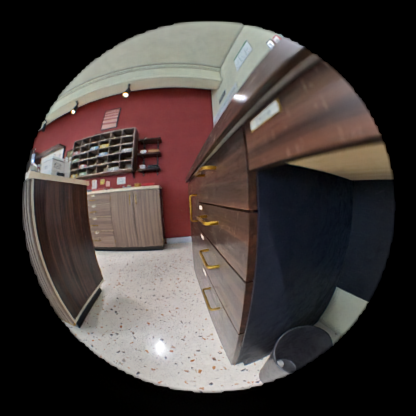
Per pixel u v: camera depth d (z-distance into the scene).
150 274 1.155
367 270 0.212
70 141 1.445
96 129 1.611
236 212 0.243
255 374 0.203
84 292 0.481
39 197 0.255
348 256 0.332
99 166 1.585
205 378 0.212
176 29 0.516
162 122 1.935
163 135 1.963
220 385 0.166
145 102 1.807
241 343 0.234
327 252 0.281
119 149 1.733
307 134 0.083
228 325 0.295
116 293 0.769
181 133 2.033
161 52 0.934
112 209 1.550
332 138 0.060
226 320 0.313
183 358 0.332
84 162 1.514
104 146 1.515
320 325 0.351
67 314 0.233
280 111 0.105
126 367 0.181
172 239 2.103
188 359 0.328
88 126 1.542
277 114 0.111
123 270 1.157
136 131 1.700
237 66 0.984
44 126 0.748
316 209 0.246
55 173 0.386
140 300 0.757
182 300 0.816
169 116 1.953
